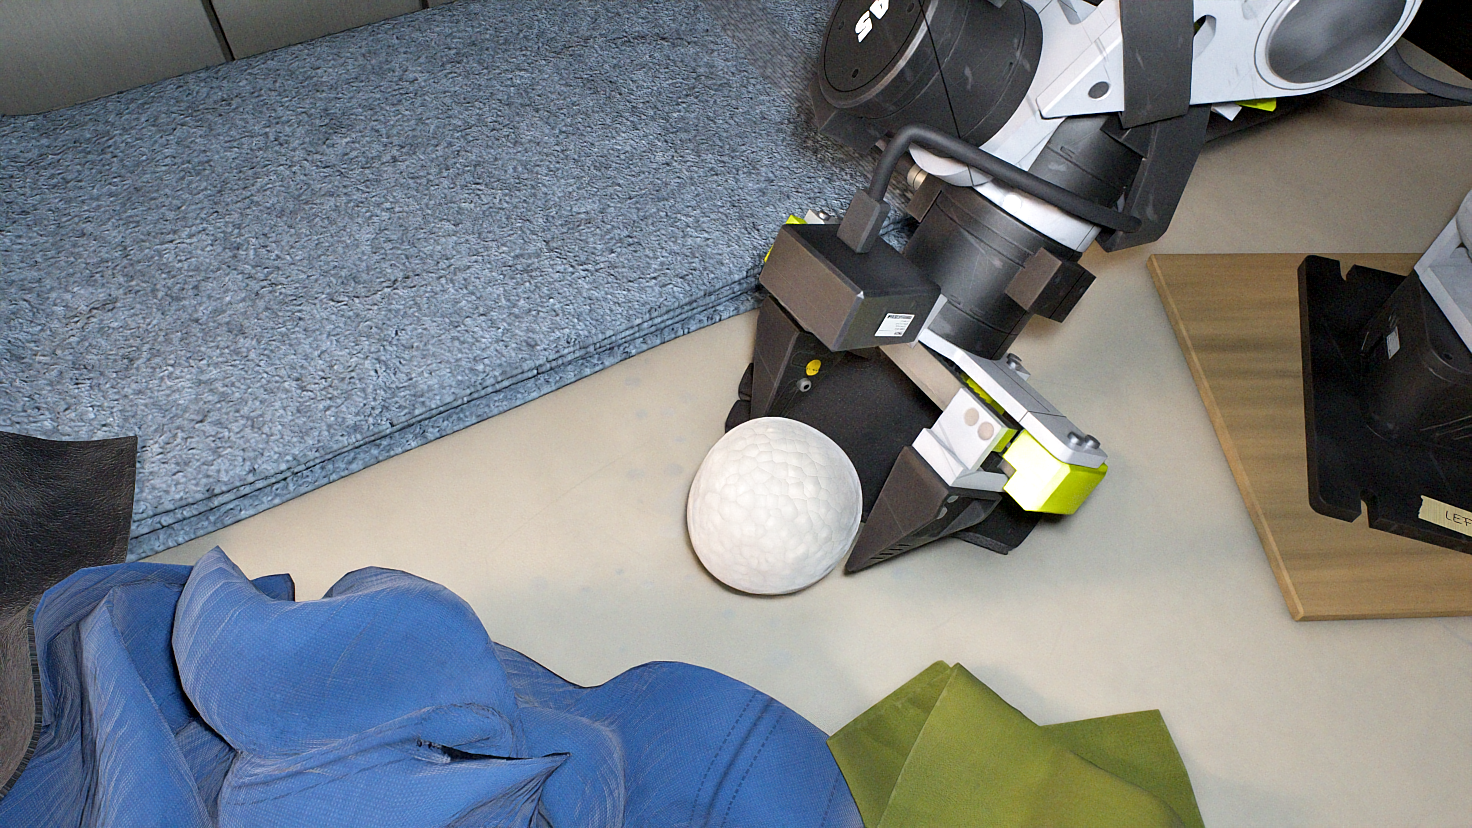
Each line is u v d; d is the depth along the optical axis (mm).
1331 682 443
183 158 579
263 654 307
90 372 483
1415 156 669
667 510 479
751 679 431
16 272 514
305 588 446
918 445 355
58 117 601
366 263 537
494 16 681
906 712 419
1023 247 339
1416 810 411
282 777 302
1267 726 429
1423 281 486
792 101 638
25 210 543
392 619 322
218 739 343
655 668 395
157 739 311
